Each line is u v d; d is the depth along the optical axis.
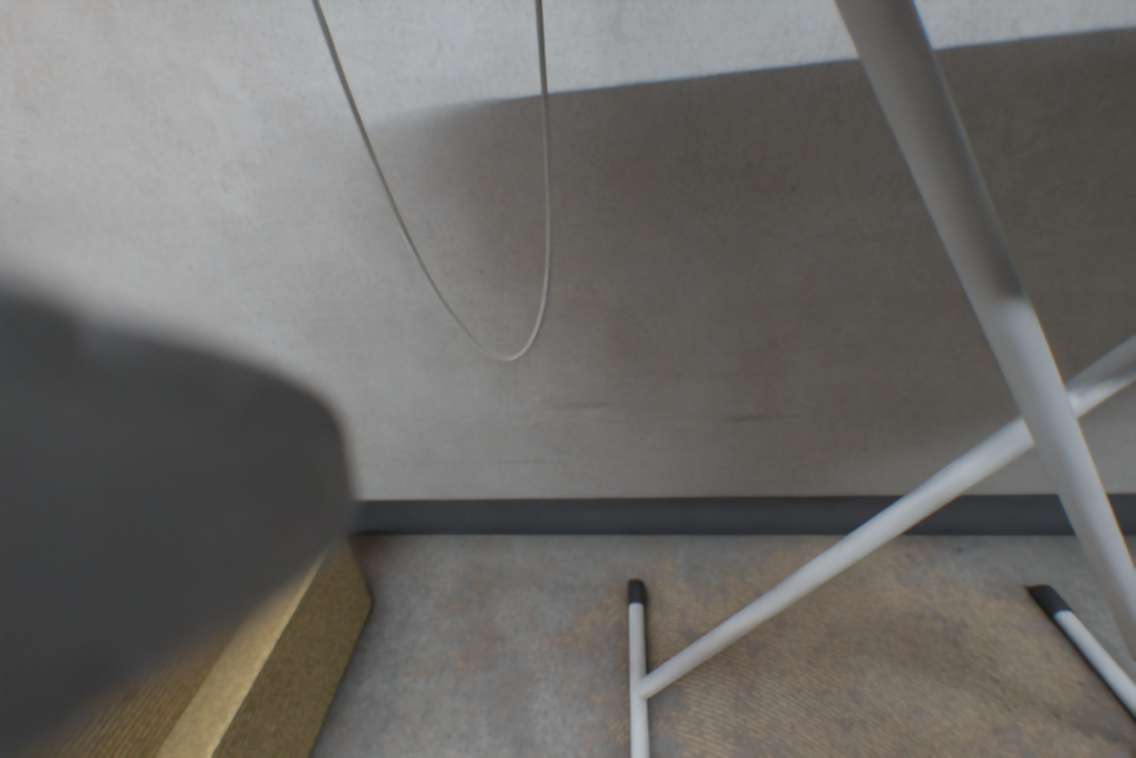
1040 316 0.572
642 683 0.599
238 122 0.525
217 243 0.607
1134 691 0.553
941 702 0.583
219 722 0.637
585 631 0.704
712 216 0.539
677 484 0.775
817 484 0.750
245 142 0.536
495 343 0.655
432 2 0.452
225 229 0.595
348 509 0.053
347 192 0.558
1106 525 0.294
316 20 0.467
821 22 0.436
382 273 0.611
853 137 0.485
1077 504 0.290
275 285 0.633
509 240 0.573
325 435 0.051
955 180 0.196
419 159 0.531
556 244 0.571
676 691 0.622
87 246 0.624
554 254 0.578
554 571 0.799
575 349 0.650
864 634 0.661
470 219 0.563
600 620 0.717
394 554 0.864
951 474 0.369
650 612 0.720
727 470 0.750
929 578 0.723
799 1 0.429
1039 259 0.535
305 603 0.595
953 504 0.745
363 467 0.814
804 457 0.722
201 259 0.621
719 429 0.706
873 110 0.471
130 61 0.500
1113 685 0.568
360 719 0.631
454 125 0.509
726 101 0.476
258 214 0.581
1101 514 0.290
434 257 0.593
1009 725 0.556
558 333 0.639
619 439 0.733
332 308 0.646
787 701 0.600
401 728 0.617
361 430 0.767
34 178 0.579
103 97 0.522
